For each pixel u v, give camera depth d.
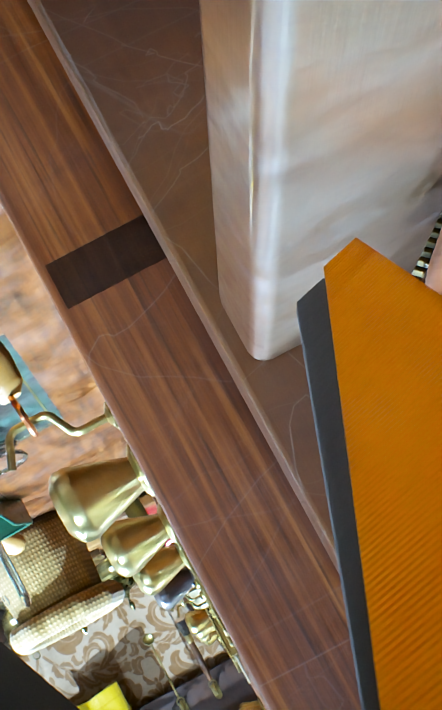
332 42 0.201
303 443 0.390
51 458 2.025
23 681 0.075
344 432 0.057
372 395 0.055
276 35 0.192
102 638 4.282
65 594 2.365
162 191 0.401
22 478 2.051
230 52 0.215
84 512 0.555
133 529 0.756
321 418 0.060
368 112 0.237
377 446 0.051
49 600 2.364
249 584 0.445
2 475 1.966
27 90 0.468
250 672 0.442
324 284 0.070
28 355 1.494
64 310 0.458
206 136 0.403
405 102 0.242
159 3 0.408
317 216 0.280
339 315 0.064
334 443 0.057
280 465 0.407
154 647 4.277
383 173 0.276
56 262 0.460
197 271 0.397
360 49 0.209
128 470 0.562
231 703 4.221
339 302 0.065
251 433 0.451
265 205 0.262
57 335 1.481
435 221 0.336
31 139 0.466
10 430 0.671
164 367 0.455
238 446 0.451
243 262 0.312
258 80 0.209
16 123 0.466
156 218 0.400
